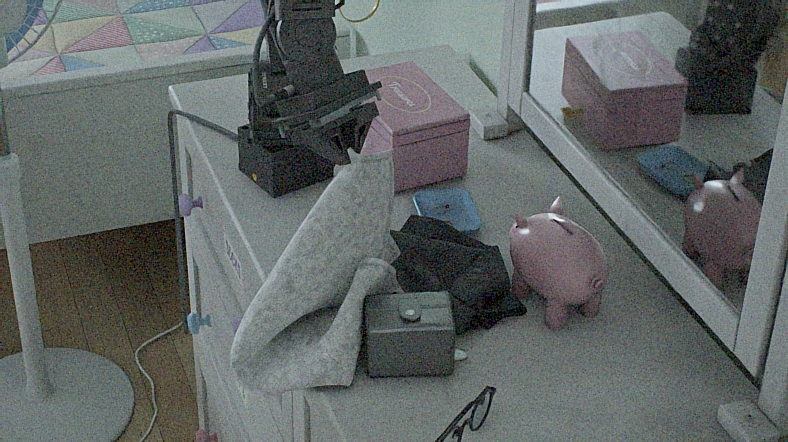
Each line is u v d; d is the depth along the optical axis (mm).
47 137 2605
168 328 2868
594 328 1588
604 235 1748
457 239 1715
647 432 1441
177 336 2846
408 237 1678
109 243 3125
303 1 1407
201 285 2188
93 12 2960
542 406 1473
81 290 2974
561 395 1489
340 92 1438
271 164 1785
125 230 3169
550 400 1482
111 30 2887
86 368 2713
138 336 2844
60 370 2696
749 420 1426
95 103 2602
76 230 2732
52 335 2843
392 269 1552
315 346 1497
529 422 1452
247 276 1825
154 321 2887
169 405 2667
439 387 1497
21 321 2512
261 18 2939
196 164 1998
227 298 1948
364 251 1529
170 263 3063
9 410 2592
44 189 2660
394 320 1479
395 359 1492
